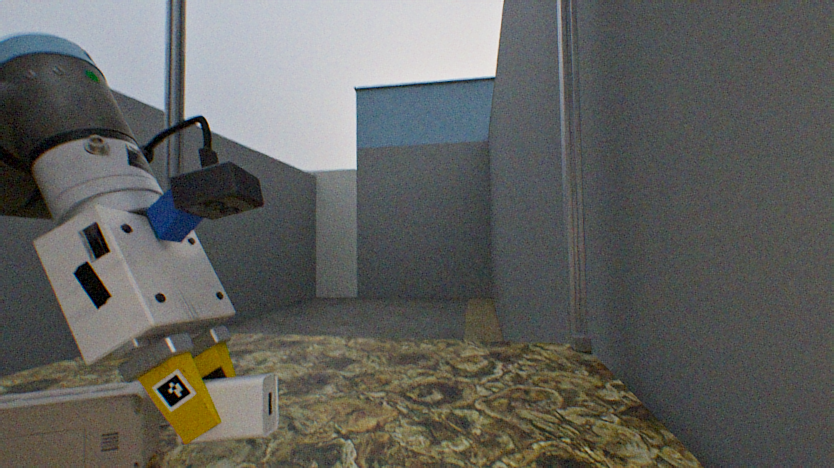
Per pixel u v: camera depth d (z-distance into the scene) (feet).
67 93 0.837
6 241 8.004
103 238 0.707
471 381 1.747
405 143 22.907
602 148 2.521
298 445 1.206
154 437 1.137
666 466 1.067
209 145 0.857
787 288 1.043
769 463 1.121
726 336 1.303
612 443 1.192
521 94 6.669
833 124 0.900
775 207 1.079
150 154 0.961
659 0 1.717
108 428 1.025
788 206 1.034
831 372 0.918
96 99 0.876
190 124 0.889
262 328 14.600
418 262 22.466
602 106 2.504
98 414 1.020
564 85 2.361
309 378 1.816
